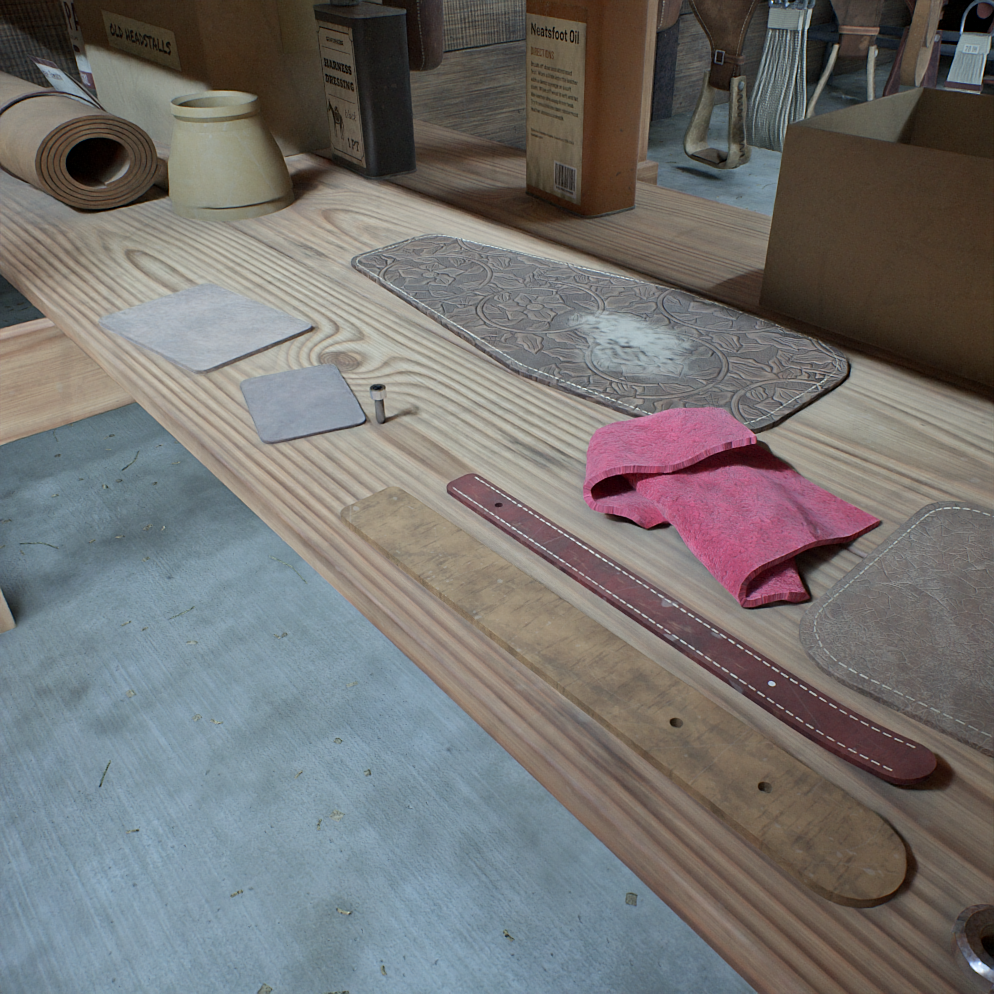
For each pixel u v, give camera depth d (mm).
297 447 535
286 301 721
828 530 439
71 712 768
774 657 383
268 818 676
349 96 978
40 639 844
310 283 753
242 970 584
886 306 610
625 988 568
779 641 391
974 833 312
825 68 2207
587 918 606
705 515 437
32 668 813
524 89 2205
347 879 634
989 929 280
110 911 620
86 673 806
